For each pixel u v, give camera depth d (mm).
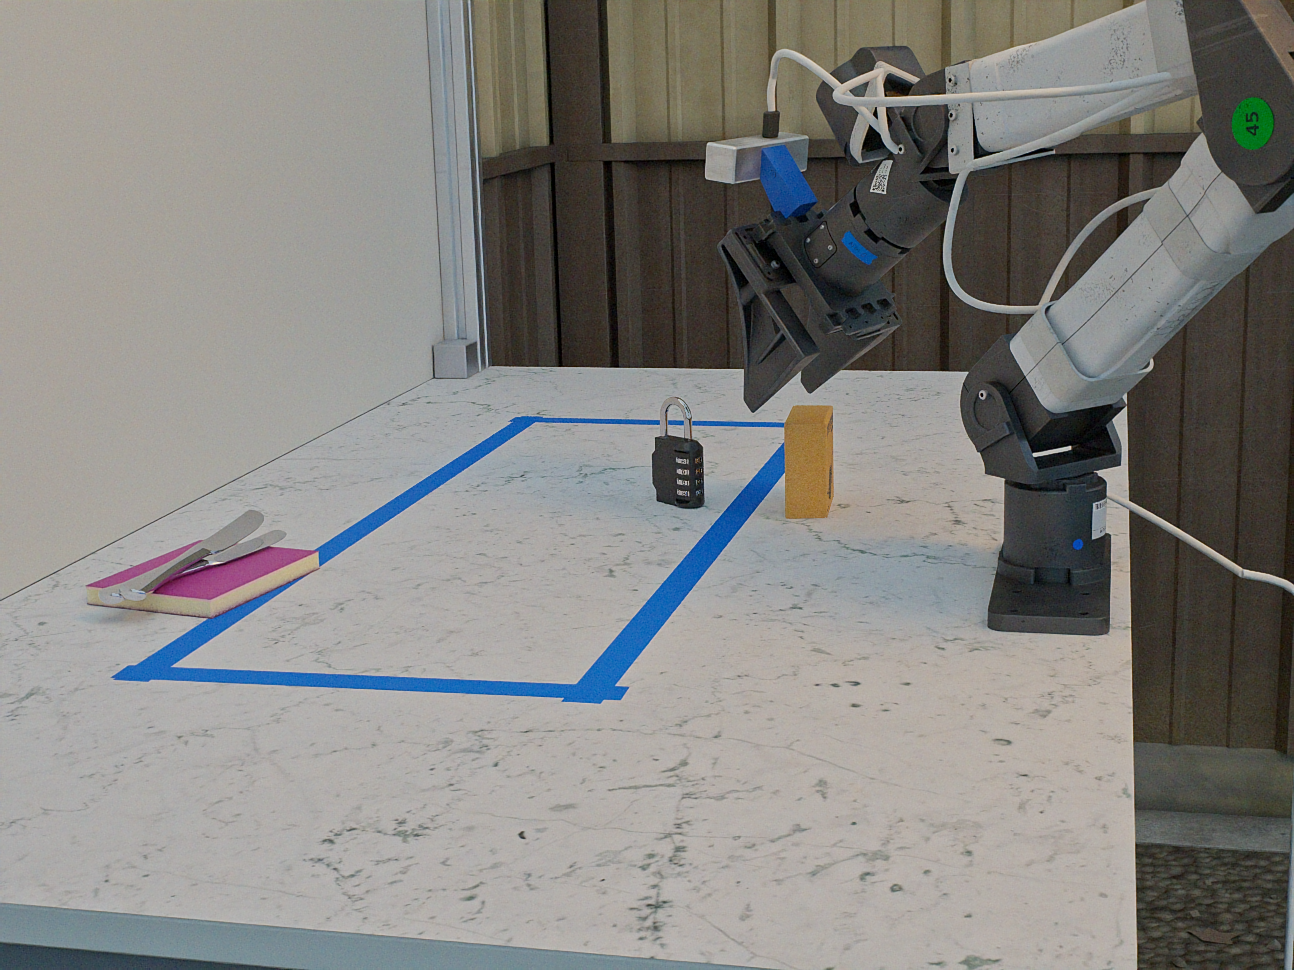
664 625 1141
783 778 901
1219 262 1033
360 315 1812
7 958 812
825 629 1124
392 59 1875
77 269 1315
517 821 860
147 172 1407
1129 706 982
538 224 2602
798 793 882
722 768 915
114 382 1368
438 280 2019
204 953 776
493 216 2382
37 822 875
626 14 2561
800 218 1317
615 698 1016
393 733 975
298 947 764
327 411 1742
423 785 905
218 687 1054
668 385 1930
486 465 1588
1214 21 974
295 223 1663
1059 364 1118
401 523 1404
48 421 1284
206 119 1496
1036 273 2527
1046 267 2522
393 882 801
